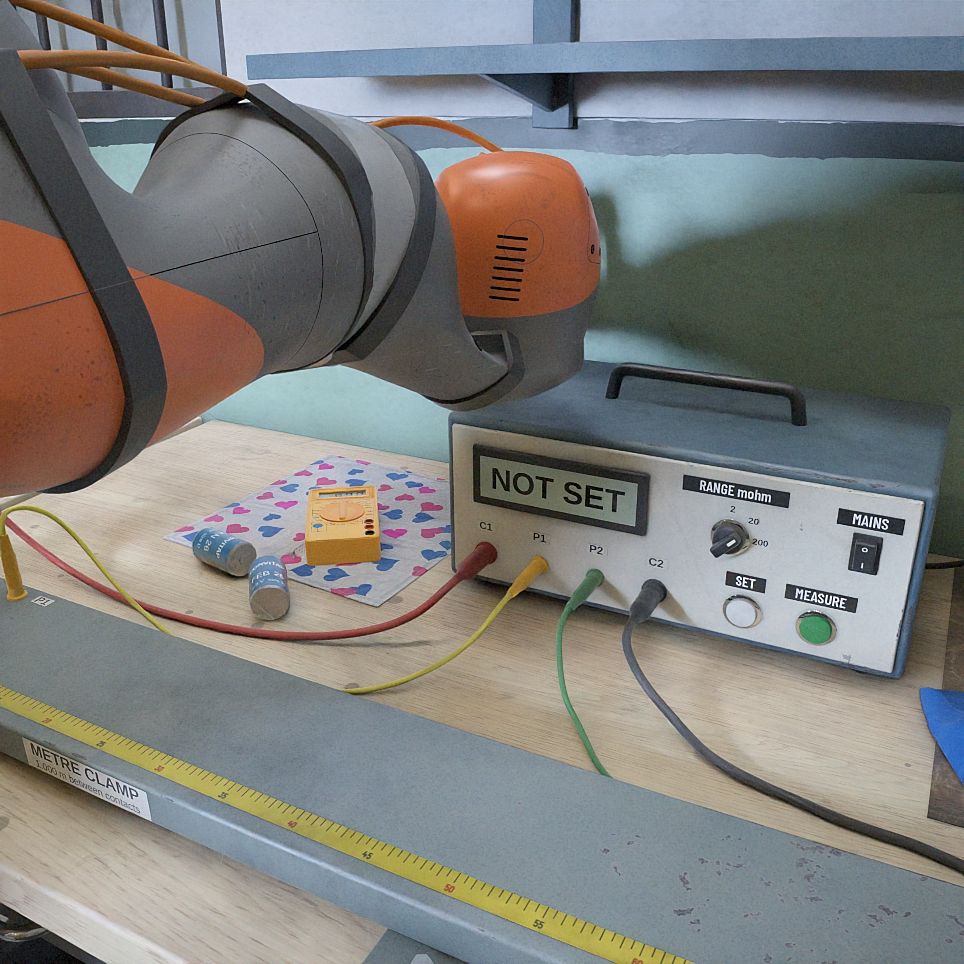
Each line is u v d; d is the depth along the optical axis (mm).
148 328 331
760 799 587
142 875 533
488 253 584
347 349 476
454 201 582
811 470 660
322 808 528
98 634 700
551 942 442
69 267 308
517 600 822
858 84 792
